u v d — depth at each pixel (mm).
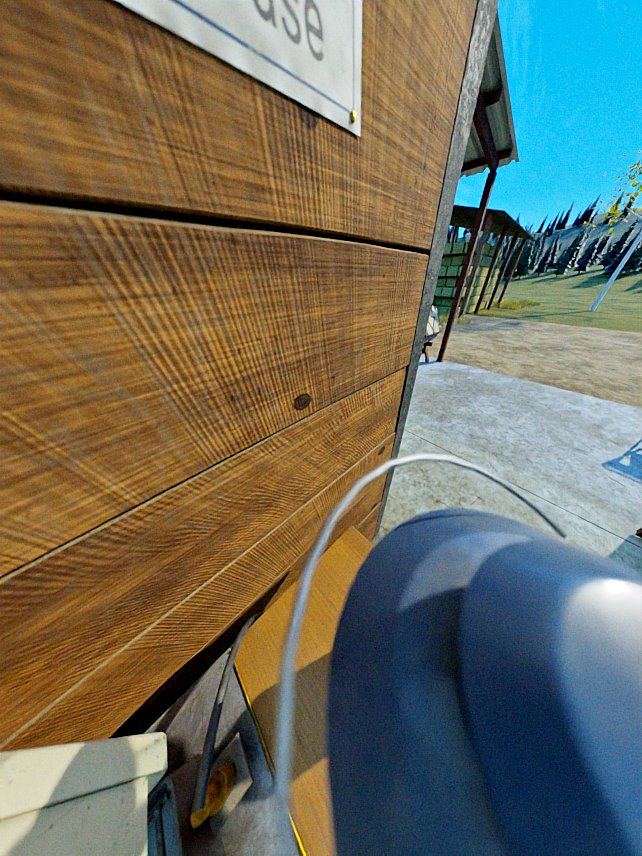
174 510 223
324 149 165
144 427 168
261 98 127
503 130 1879
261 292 186
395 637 69
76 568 177
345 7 132
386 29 154
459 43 202
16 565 145
